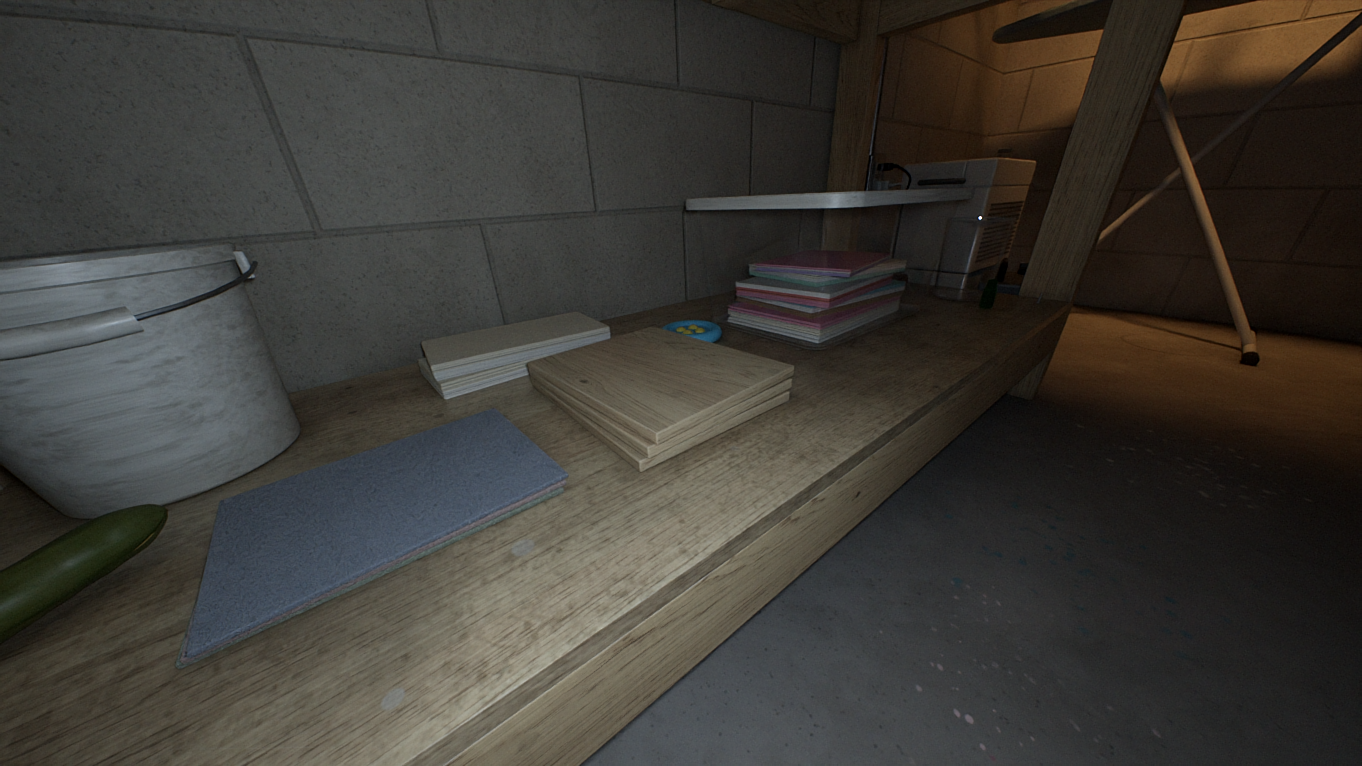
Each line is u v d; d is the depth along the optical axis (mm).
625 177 740
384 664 206
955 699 373
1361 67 984
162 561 275
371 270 558
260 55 432
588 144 680
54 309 254
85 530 247
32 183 371
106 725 183
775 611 463
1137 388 917
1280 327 1219
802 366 538
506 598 238
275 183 473
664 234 833
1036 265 802
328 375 568
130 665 209
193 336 316
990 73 1454
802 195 480
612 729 261
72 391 272
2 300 239
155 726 183
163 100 402
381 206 541
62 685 200
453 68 537
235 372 348
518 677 198
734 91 819
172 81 402
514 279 681
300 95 461
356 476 335
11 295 241
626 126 708
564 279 734
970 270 1124
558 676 210
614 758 346
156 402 304
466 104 560
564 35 603
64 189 383
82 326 253
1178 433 747
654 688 276
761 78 848
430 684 196
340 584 240
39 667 209
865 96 938
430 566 262
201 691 196
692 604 270
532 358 551
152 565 272
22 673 206
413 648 213
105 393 283
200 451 333
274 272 498
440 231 593
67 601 247
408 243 574
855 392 462
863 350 582
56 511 329
